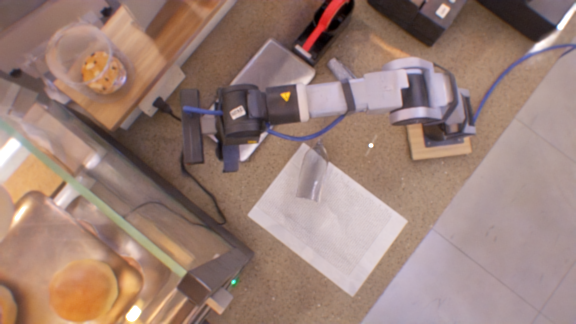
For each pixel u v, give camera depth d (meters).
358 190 1.076
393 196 1.075
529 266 1.939
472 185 1.981
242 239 1.061
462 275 1.933
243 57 1.116
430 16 1.017
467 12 1.132
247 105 0.679
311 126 1.095
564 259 1.943
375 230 1.064
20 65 1.566
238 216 1.068
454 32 1.125
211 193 1.069
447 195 1.075
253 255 1.057
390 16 1.111
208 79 1.109
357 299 1.045
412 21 1.069
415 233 1.064
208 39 1.121
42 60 1.586
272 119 0.685
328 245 1.060
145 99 0.992
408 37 1.123
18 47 1.522
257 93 0.683
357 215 1.069
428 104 0.724
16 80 1.695
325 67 1.113
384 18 1.129
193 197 1.073
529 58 1.118
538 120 2.018
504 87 1.108
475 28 1.127
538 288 1.928
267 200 1.072
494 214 1.966
